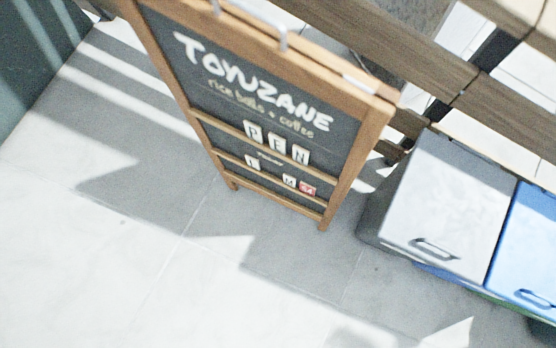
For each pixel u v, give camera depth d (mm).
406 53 640
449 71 636
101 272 1079
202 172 1197
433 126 868
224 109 613
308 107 491
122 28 1197
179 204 1164
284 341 1186
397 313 1300
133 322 1083
